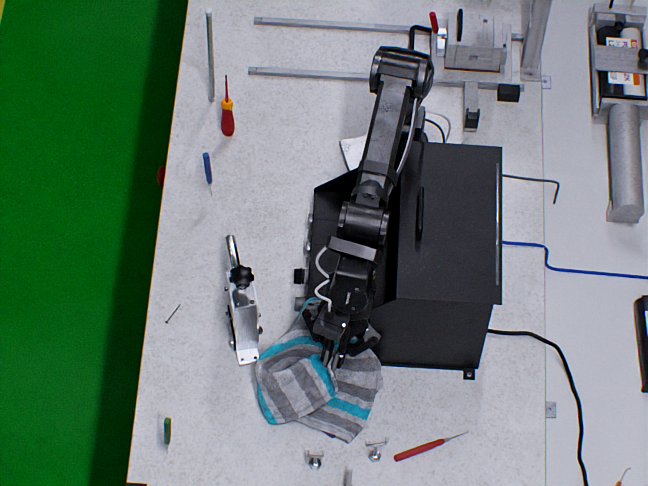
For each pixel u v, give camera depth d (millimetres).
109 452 3780
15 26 4418
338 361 2593
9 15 4438
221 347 2763
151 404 2705
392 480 2646
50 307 3973
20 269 4026
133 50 4383
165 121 4265
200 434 2679
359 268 2402
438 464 2662
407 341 2681
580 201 3028
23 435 3795
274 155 2966
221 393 2719
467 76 3040
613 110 3035
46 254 4050
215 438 2676
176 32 4418
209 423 2690
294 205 2912
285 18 3116
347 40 3106
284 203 2914
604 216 3012
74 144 4222
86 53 4375
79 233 4084
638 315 2871
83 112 4274
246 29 3114
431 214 2631
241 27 3116
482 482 2647
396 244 2789
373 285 2513
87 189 4151
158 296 2811
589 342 2875
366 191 2426
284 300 2813
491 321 2802
